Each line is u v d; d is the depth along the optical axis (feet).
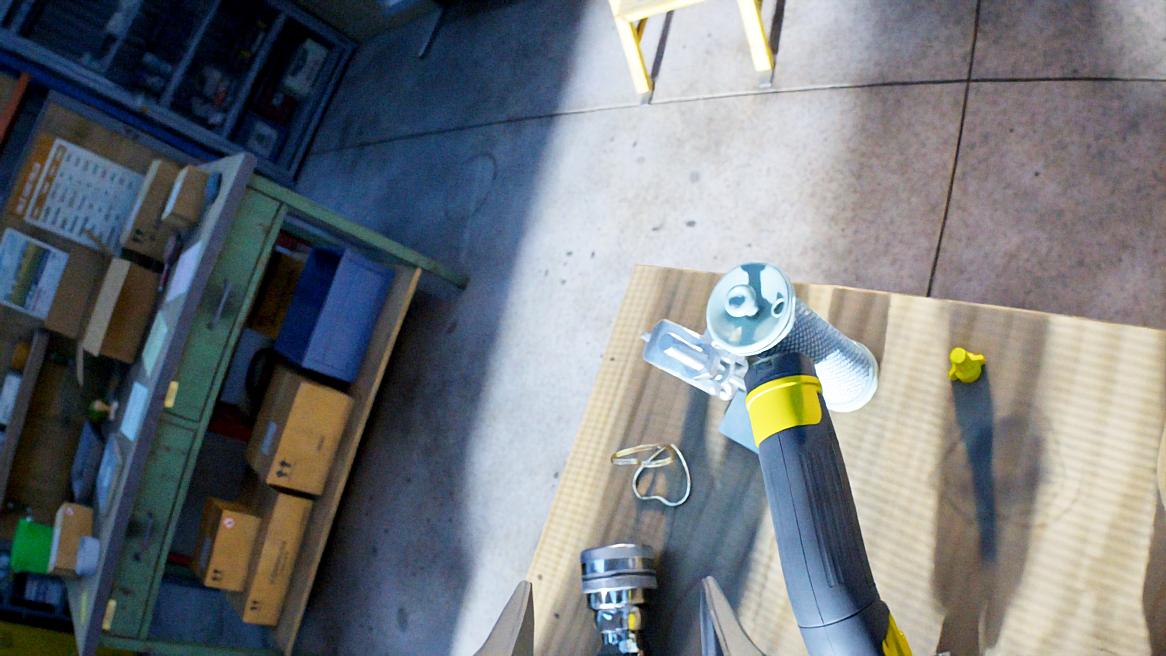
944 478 1.259
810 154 5.173
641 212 6.224
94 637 5.190
